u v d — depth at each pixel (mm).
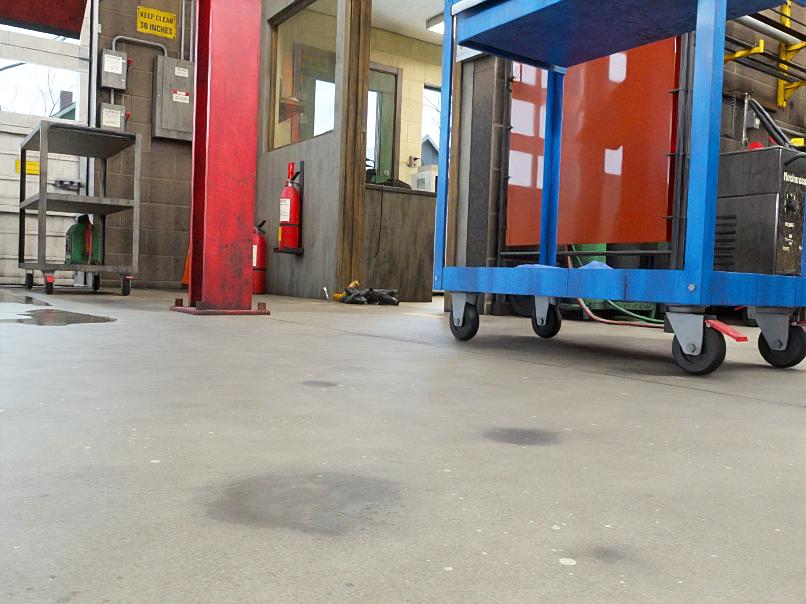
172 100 5471
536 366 1312
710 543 427
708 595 354
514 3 1600
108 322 1968
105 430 664
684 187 2435
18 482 494
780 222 2970
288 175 4931
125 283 3886
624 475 575
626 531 443
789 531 453
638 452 658
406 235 4621
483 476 557
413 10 6158
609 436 723
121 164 5404
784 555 411
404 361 1312
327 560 381
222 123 2514
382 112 6713
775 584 370
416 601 336
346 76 4247
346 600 334
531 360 1411
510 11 1610
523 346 1716
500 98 3207
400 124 6818
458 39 1765
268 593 339
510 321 2799
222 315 2480
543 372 1227
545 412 845
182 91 5511
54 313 2251
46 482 497
